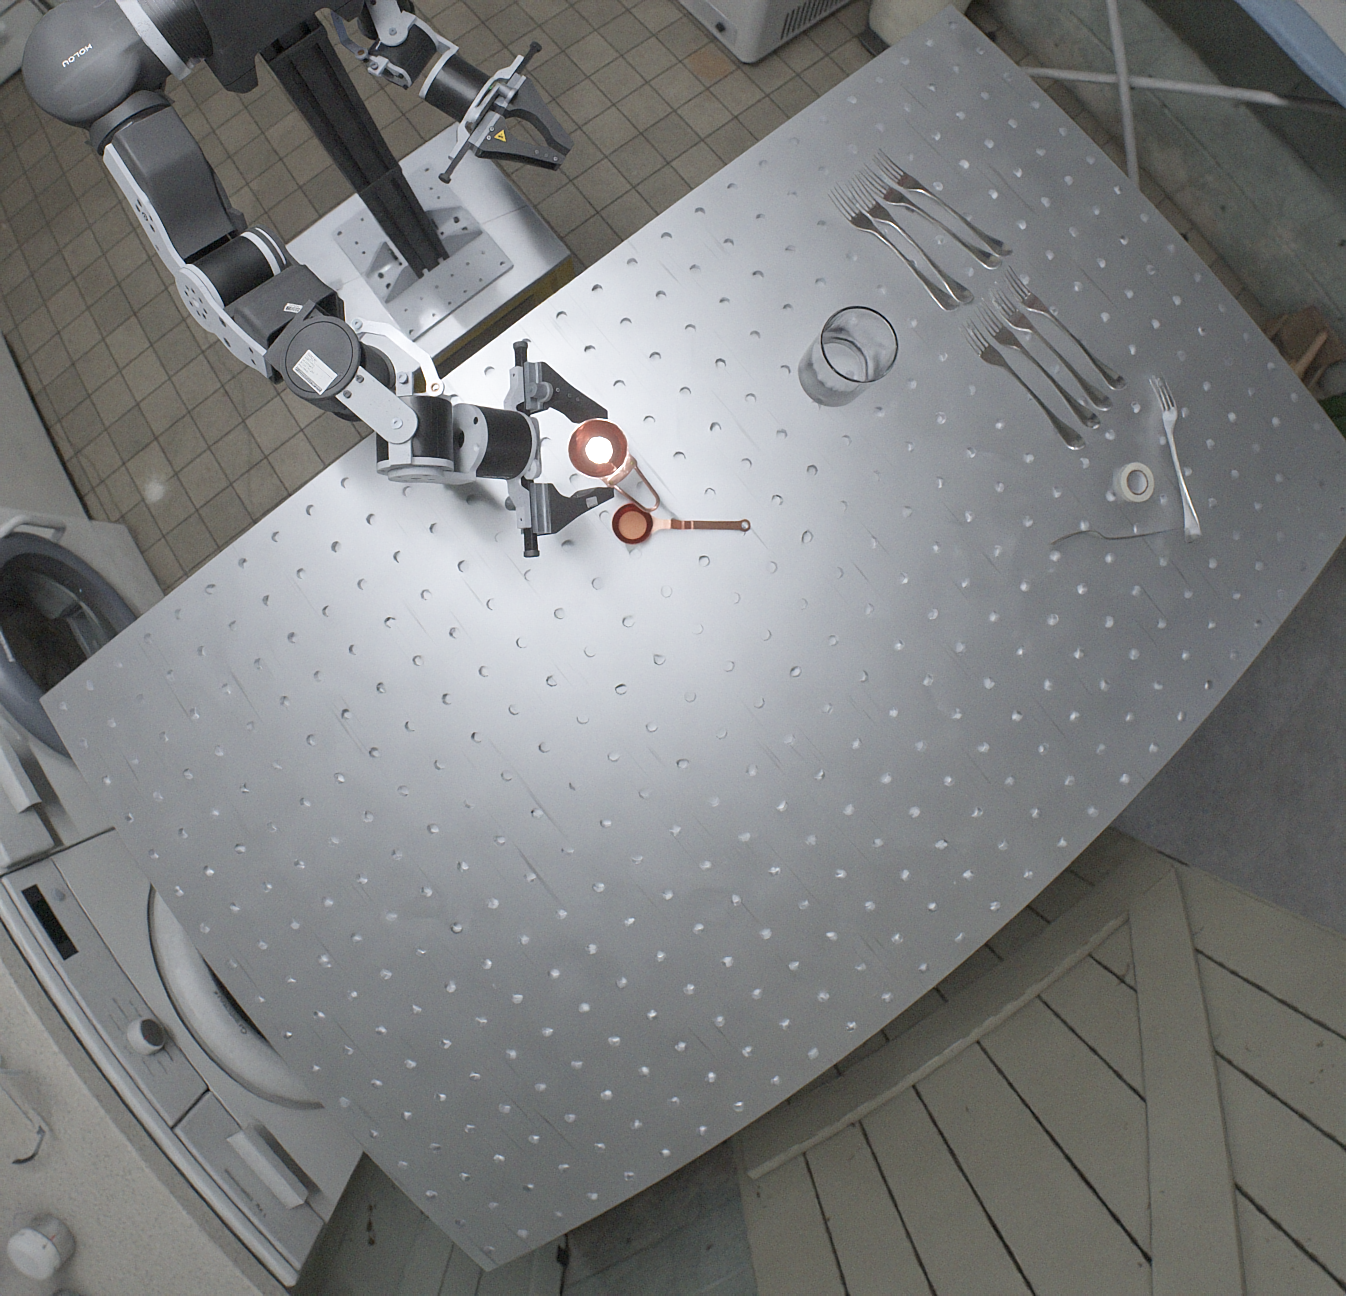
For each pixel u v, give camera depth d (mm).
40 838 836
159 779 827
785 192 978
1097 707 809
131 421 1750
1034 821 781
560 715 838
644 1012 749
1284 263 1574
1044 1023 995
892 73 1017
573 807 812
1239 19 1326
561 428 916
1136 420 890
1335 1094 543
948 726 815
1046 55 1859
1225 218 1665
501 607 869
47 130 1969
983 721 814
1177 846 1418
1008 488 878
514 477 653
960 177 976
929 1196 791
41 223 1895
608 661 851
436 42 789
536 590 872
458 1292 880
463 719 840
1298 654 1502
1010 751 804
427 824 811
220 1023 840
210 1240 580
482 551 885
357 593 878
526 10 1980
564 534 887
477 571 880
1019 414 899
